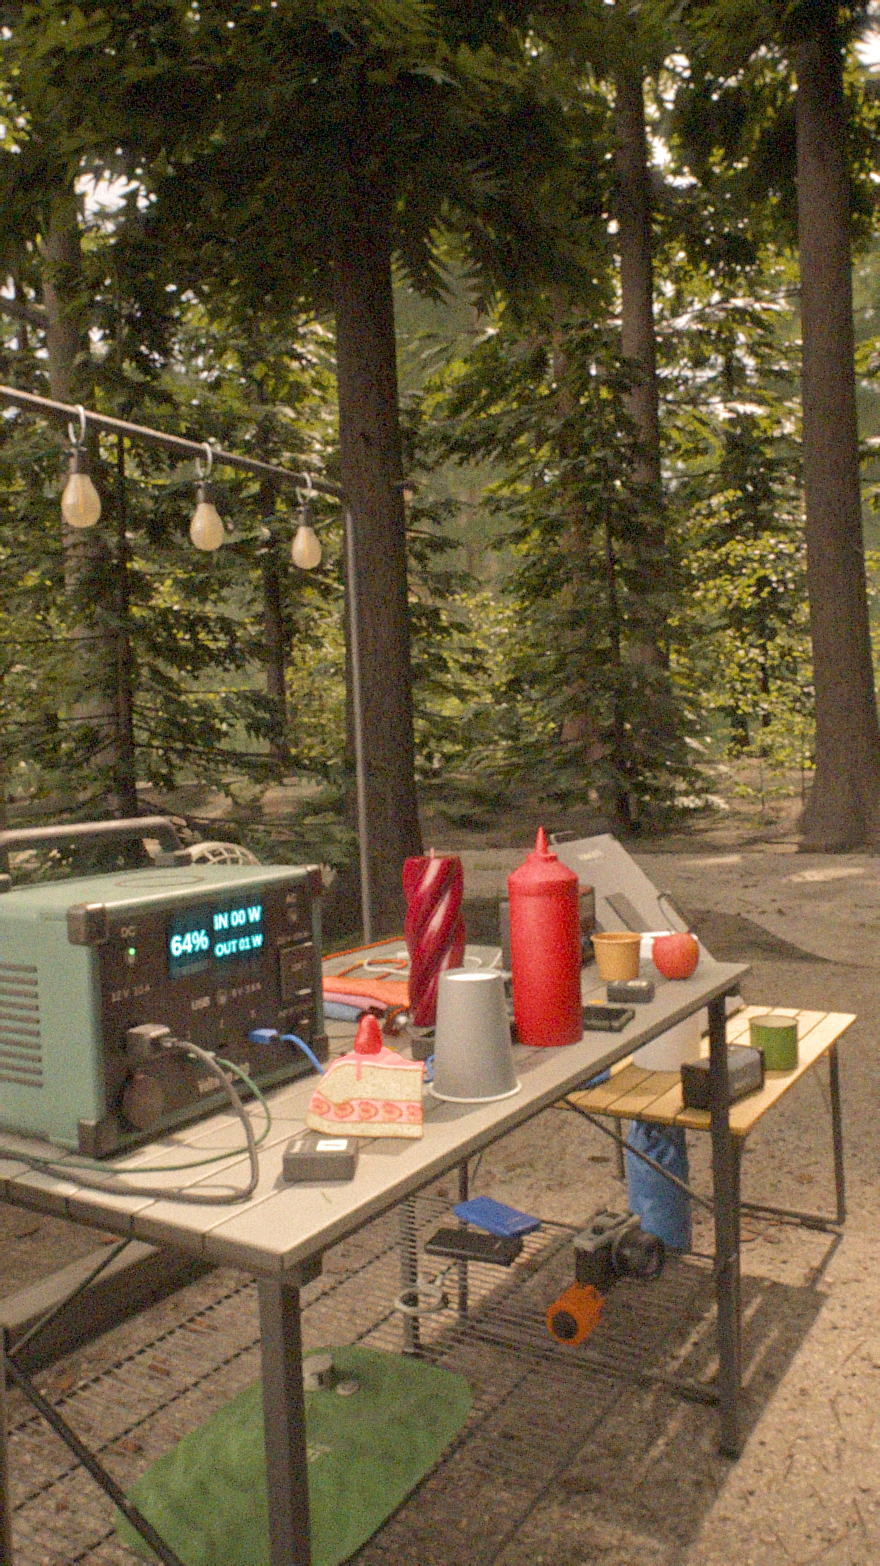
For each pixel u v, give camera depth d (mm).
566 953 1231
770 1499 1544
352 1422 1242
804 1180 2640
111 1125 929
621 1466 1622
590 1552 1456
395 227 7734
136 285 5511
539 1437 1704
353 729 6308
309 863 4960
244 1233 780
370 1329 1468
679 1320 1456
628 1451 1661
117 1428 1771
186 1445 1220
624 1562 1433
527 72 7509
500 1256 1622
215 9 5066
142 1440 1737
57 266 5383
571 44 7156
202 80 5165
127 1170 903
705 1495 1552
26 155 6001
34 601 5295
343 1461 1167
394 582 6281
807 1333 1969
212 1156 934
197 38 4930
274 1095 1097
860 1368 1854
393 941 1951
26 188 6261
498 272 7752
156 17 4673
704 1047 2155
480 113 6441
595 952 1711
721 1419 1642
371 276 6214
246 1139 972
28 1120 966
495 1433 1718
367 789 1946
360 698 1938
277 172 6708
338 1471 1152
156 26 4570
